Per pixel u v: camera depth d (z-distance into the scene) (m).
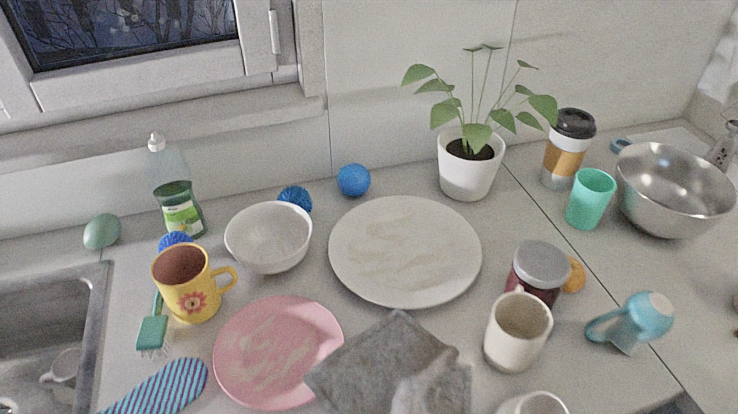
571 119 0.852
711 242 0.813
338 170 0.957
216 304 0.691
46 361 0.822
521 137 1.047
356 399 0.588
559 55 0.922
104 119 0.786
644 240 0.819
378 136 0.929
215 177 0.878
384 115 0.900
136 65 0.736
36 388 0.779
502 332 0.571
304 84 0.813
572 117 0.858
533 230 0.841
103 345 0.648
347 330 0.681
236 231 0.777
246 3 0.728
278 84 0.867
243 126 0.798
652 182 0.904
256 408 0.563
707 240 0.818
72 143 0.728
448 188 0.893
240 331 0.658
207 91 0.831
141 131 0.751
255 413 0.580
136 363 0.628
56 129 0.765
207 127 0.778
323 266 0.776
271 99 0.826
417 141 0.967
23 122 0.752
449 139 0.899
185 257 0.692
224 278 0.754
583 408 0.580
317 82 0.818
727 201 0.769
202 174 0.864
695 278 0.747
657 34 0.958
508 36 0.859
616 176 0.822
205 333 0.672
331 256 0.765
